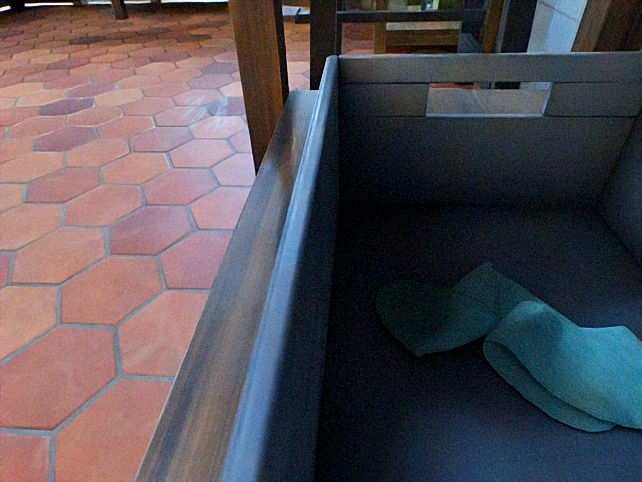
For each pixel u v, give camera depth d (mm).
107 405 511
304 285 167
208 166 984
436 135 408
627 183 393
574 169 420
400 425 265
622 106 376
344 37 1913
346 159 433
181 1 2849
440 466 245
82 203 875
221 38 1975
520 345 289
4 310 641
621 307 335
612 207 415
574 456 247
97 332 602
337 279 371
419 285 358
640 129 377
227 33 2052
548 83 1035
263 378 118
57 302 653
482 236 412
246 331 344
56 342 590
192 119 1211
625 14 615
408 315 329
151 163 1005
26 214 848
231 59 1689
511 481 238
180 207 852
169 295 655
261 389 115
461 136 407
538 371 283
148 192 900
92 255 739
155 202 868
